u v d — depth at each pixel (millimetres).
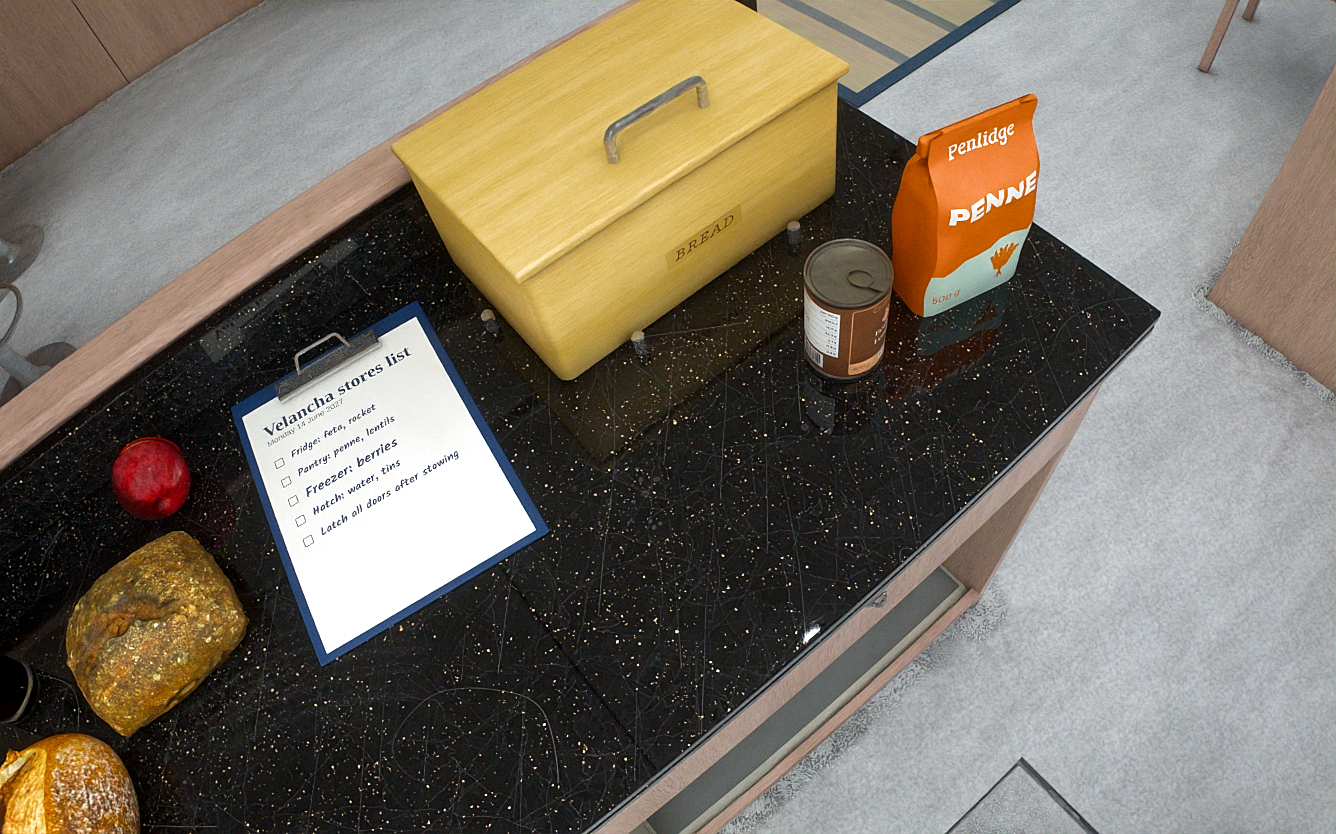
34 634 729
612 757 617
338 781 628
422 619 695
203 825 617
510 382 813
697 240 782
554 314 720
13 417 714
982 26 2416
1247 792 1265
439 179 727
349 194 802
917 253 739
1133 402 1695
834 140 818
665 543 705
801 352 788
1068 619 1481
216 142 2621
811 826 1358
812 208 873
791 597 666
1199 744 1323
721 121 718
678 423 765
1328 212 1406
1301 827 1215
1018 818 1314
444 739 639
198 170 2554
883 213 867
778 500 712
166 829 618
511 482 750
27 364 2080
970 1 2484
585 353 785
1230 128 2082
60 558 773
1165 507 1564
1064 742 1368
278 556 744
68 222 2537
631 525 718
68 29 2661
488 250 675
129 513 791
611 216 677
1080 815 1302
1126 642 1441
